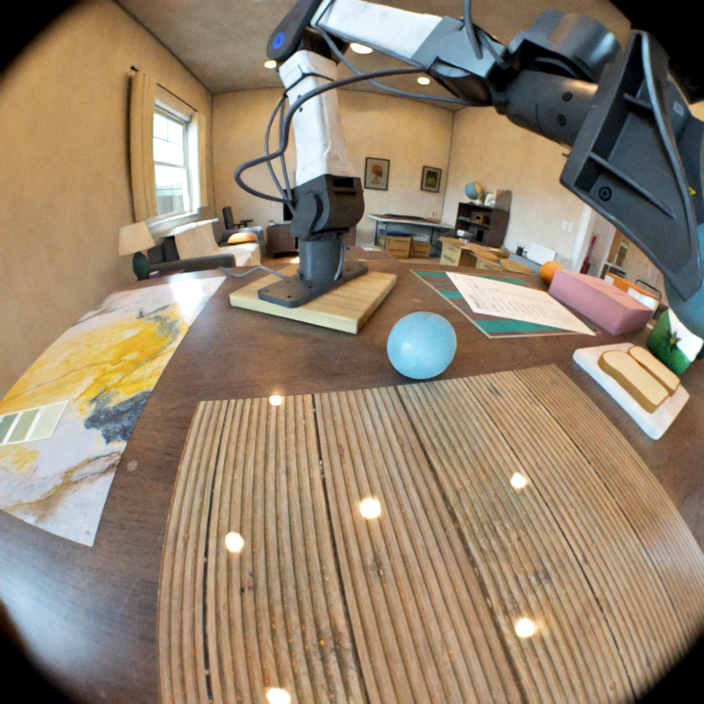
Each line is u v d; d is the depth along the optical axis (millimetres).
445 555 103
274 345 259
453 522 119
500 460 153
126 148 1139
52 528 67
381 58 1762
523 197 2454
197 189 2621
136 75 737
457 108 2976
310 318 294
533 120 104
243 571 91
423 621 75
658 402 161
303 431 172
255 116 2811
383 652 63
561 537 99
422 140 3500
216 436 160
